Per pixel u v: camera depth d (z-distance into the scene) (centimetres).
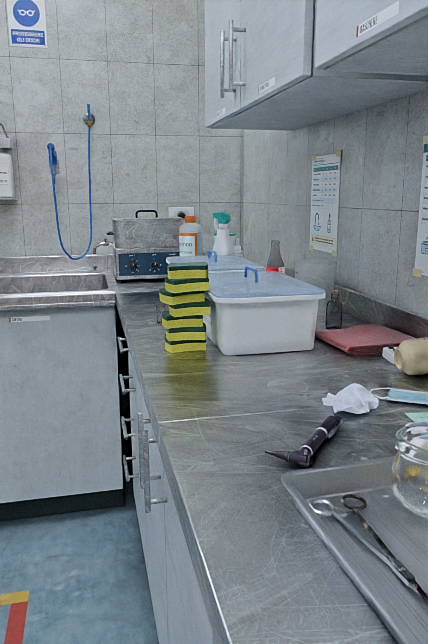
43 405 203.3
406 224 131.3
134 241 214.6
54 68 235.2
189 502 62.9
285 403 92.4
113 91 242.4
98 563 191.2
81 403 206.4
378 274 145.3
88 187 248.7
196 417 86.8
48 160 242.5
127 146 248.6
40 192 244.6
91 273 243.8
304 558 53.2
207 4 178.3
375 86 116.7
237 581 50.1
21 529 210.8
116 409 210.0
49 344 199.0
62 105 239.0
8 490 207.4
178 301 120.2
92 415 208.4
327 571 51.3
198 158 256.8
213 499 63.5
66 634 160.4
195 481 67.5
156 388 99.8
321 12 96.7
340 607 46.9
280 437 79.6
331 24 93.2
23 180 242.0
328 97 129.9
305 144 187.7
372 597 43.6
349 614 46.1
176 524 96.6
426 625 44.7
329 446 76.7
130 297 187.8
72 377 203.5
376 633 44.1
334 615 46.0
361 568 51.5
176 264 122.5
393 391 96.6
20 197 243.2
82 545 201.1
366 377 105.3
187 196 259.5
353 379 104.2
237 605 47.1
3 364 196.9
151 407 93.0
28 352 197.9
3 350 195.8
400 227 133.9
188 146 254.6
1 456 203.9
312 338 123.0
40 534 207.7
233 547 54.9
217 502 62.9
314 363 114.1
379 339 125.4
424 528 57.6
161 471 115.2
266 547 54.8
